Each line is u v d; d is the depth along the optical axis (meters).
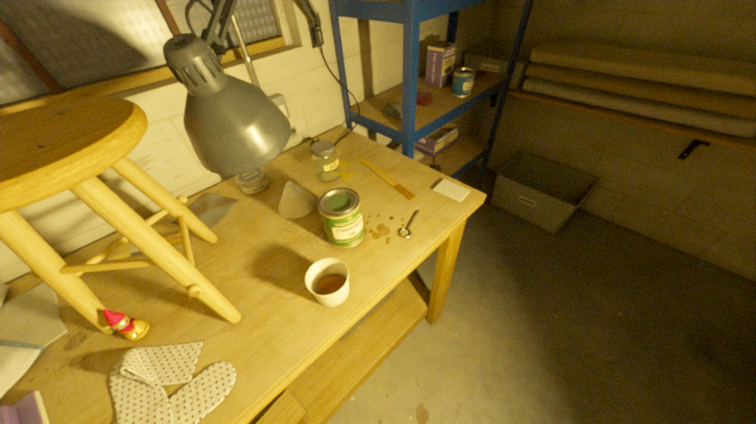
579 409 1.136
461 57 1.675
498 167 2.235
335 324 0.595
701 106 1.064
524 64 1.438
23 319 0.664
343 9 0.941
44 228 0.758
